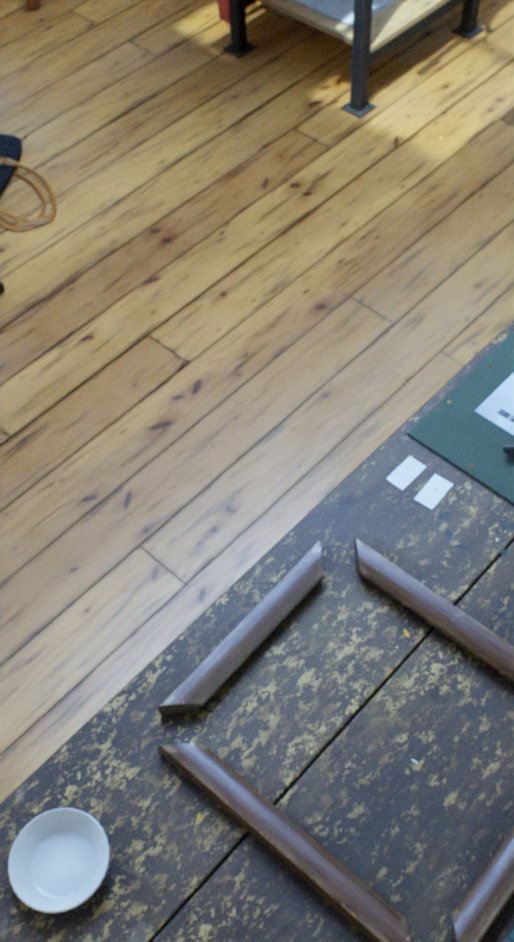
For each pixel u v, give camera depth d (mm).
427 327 2520
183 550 2147
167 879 884
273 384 2421
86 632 2036
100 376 2453
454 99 3098
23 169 2950
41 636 2034
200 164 2941
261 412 2369
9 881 887
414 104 3088
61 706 1942
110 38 3361
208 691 968
